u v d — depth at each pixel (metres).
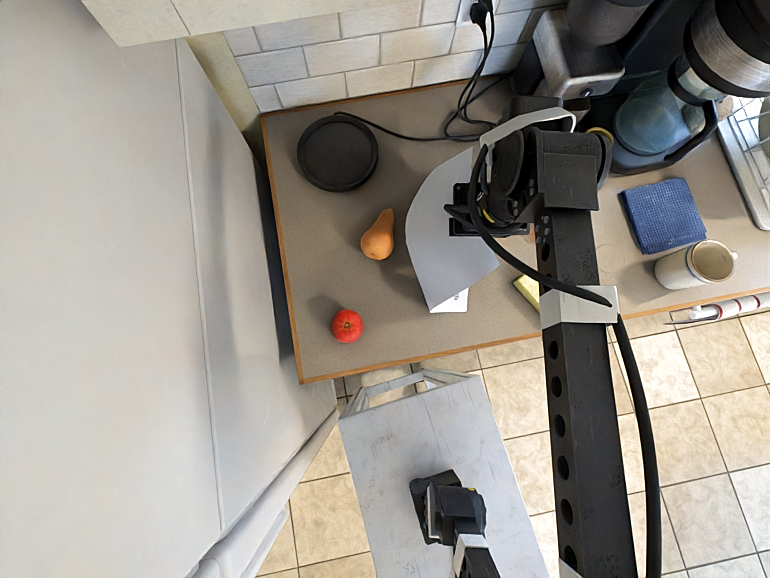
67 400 0.225
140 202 0.347
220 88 0.743
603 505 0.223
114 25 0.266
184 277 0.406
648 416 0.228
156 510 0.287
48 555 0.195
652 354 1.615
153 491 0.288
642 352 1.617
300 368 0.707
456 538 0.510
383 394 1.576
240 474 0.454
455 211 0.455
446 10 0.663
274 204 0.779
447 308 0.728
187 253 0.424
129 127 0.353
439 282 0.634
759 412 1.564
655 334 1.634
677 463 1.520
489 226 0.471
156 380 0.319
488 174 0.795
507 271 0.750
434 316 0.730
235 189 0.661
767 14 0.457
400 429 0.747
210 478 0.379
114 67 0.346
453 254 0.605
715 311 0.938
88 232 0.271
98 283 0.271
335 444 1.533
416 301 0.736
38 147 0.240
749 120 0.800
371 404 1.568
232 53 0.666
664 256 0.736
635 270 0.750
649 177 0.795
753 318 1.648
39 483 0.198
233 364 0.498
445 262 0.619
